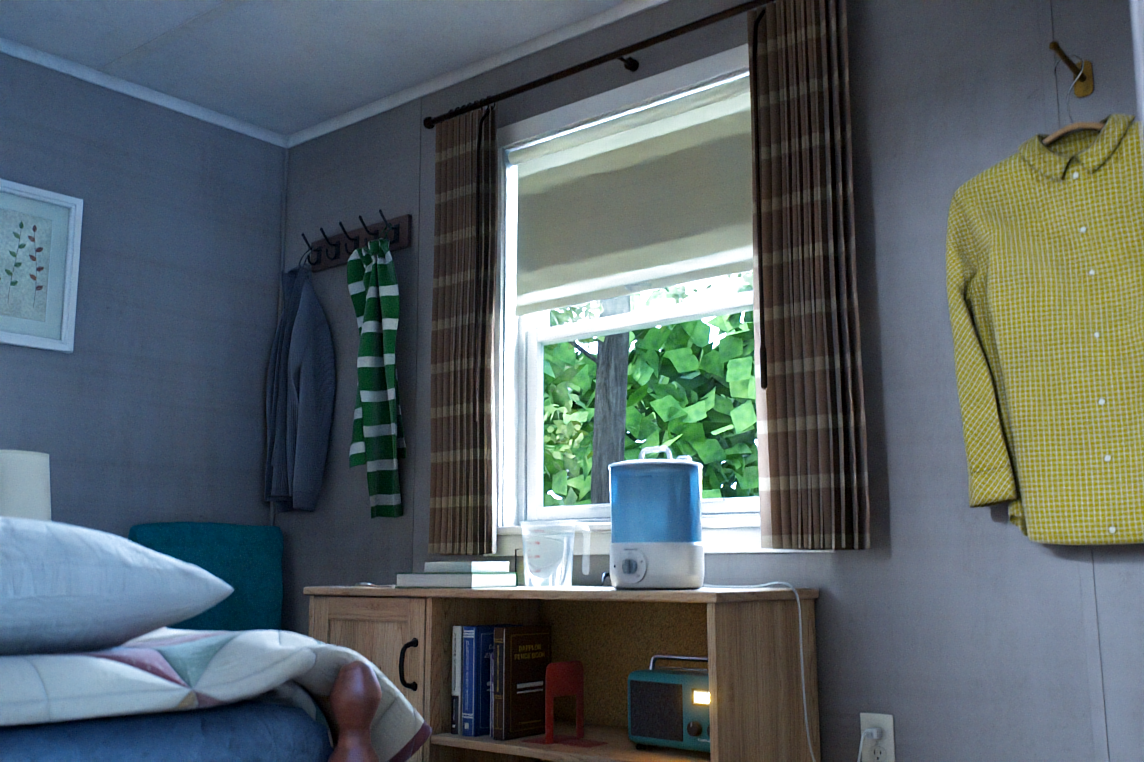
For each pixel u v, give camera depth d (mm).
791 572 2423
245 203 3671
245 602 3373
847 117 2374
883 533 2302
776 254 2433
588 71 2981
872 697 2275
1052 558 2088
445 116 3199
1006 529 2147
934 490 2245
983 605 2157
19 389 3054
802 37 2462
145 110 3432
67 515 3117
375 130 3528
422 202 3344
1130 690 1981
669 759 2186
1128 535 1903
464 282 3048
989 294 2104
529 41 3121
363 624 2705
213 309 3537
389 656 2633
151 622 1253
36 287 3114
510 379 3055
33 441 3068
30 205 3125
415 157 3385
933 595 2221
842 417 2324
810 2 2461
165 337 3401
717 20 2635
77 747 1100
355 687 1280
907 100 2386
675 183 2783
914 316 2317
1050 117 2188
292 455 3392
